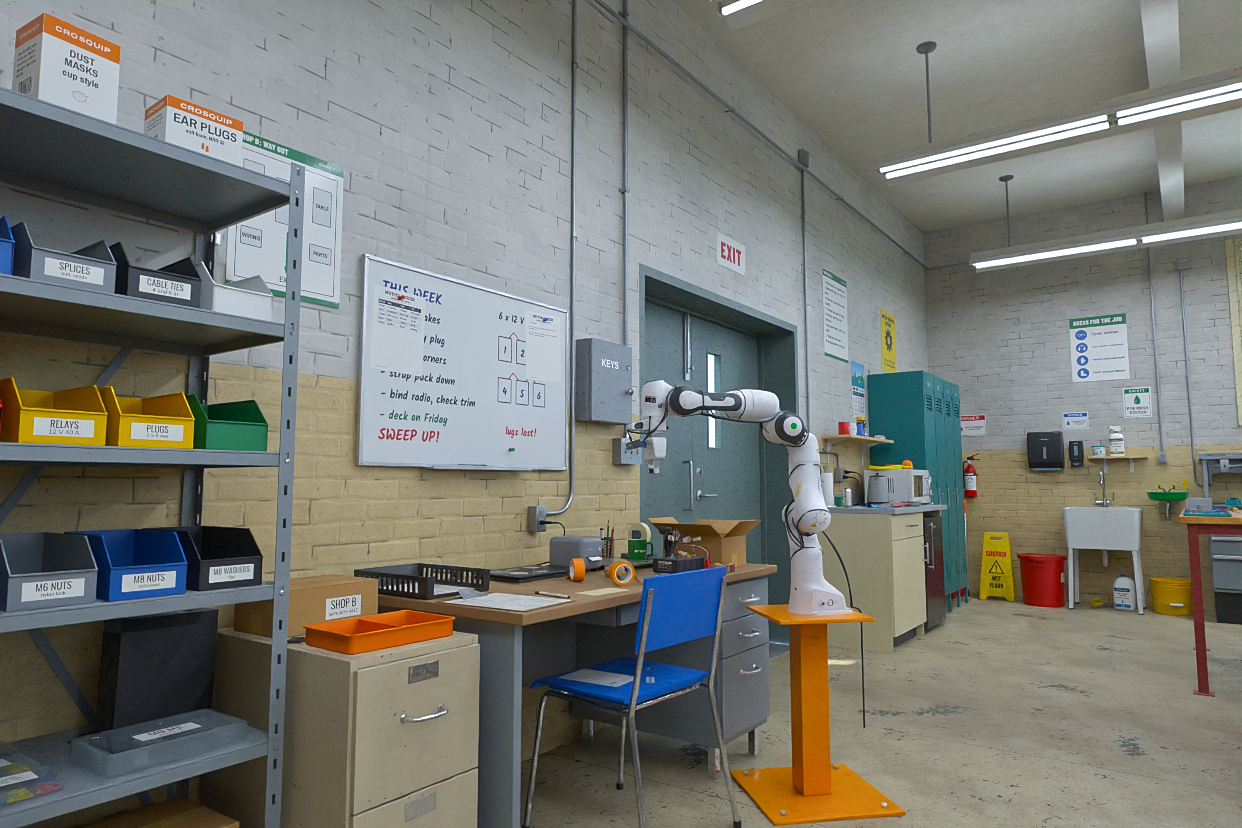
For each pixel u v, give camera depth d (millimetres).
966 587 7064
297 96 2396
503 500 3014
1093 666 4591
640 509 3755
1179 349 6856
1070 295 7386
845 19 4442
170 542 1671
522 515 3094
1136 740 3262
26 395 1647
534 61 3307
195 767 1608
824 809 2541
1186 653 4942
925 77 5075
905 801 2635
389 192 2657
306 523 2341
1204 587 6629
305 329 2374
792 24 4489
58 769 1557
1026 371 7559
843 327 6133
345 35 2549
